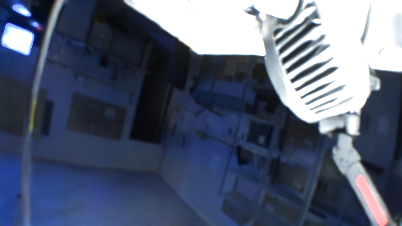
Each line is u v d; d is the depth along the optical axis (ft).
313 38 0.499
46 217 4.368
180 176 11.642
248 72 7.600
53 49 7.066
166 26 2.226
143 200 9.021
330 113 0.610
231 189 8.570
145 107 17.769
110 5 7.916
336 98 0.530
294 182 5.925
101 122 9.822
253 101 8.735
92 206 6.514
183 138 12.039
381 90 3.487
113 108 10.281
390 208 3.250
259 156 6.992
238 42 2.181
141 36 9.875
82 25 6.660
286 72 0.640
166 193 10.921
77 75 8.165
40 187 5.433
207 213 9.310
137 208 8.069
